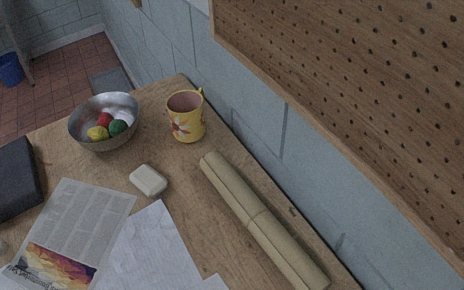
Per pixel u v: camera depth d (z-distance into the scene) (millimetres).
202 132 779
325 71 391
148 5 1129
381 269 467
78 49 2740
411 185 324
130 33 1697
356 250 519
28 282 522
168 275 547
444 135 262
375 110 338
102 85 2283
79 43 2825
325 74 394
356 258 527
